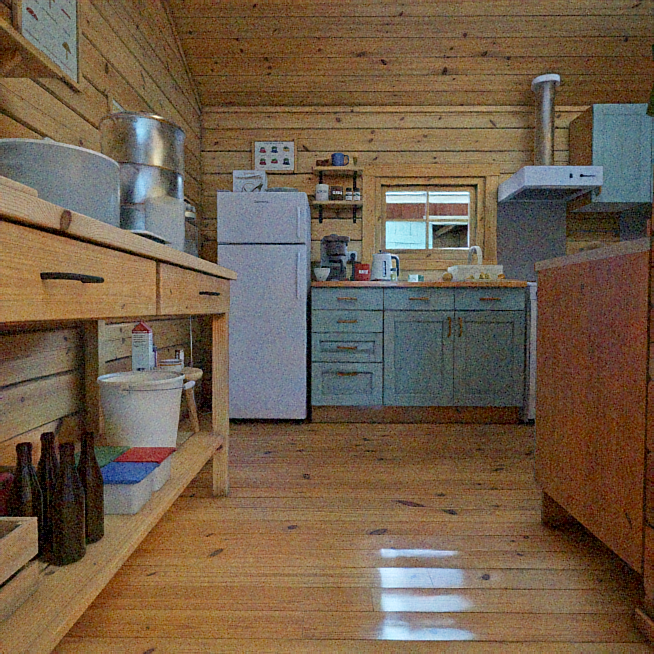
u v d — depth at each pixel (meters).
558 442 1.451
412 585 1.219
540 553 1.380
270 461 2.199
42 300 0.622
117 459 1.230
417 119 3.384
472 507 1.697
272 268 2.820
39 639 0.687
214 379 1.775
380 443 2.495
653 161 3.061
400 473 2.043
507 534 1.495
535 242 3.397
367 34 2.851
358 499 1.766
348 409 2.946
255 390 2.846
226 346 1.781
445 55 2.984
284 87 3.228
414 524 1.563
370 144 3.394
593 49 2.937
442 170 3.373
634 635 1.035
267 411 2.849
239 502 1.736
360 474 2.030
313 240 3.429
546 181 2.915
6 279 0.553
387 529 1.527
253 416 2.851
